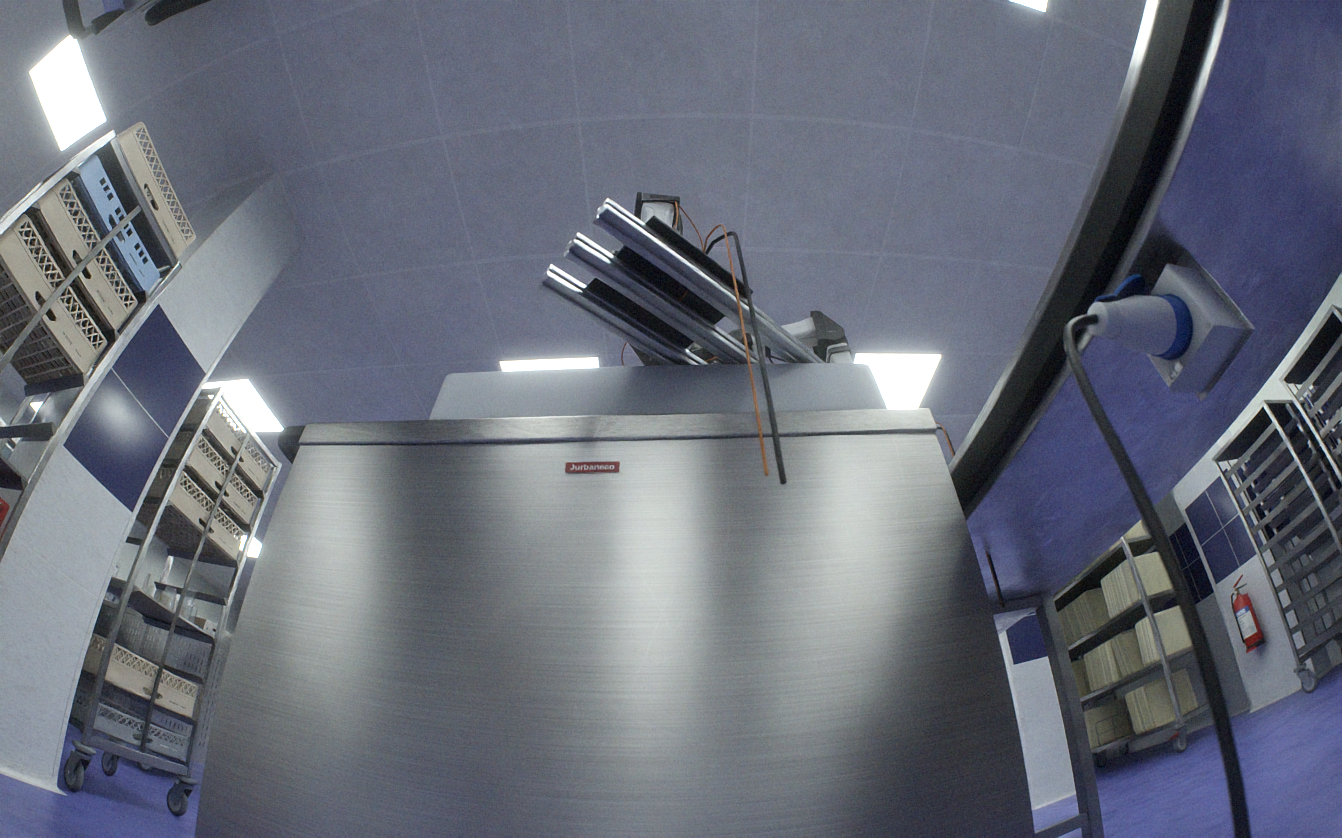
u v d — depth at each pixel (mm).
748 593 574
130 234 1163
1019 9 1452
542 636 546
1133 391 520
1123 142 337
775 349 842
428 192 2189
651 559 604
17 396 3004
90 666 979
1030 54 1595
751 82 1858
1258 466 1995
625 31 1696
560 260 2523
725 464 685
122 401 1206
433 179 2141
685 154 2114
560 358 3014
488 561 604
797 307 2756
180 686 1338
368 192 2150
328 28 1522
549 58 1766
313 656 515
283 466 3867
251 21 1401
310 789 413
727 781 445
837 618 549
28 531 774
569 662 528
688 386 824
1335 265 310
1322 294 350
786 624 548
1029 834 363
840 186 2208
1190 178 297
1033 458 625
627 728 482
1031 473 654
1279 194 274
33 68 1050
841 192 2232
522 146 2058
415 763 448
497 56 1739
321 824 389
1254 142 247
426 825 406
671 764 458
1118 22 1356
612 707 497
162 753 1140
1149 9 256
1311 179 245
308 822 388
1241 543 2163
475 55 1725
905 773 432
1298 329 405
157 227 1159
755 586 579
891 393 3260
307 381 3102
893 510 632
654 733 479
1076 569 986
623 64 1802
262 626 532
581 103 1924
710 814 424
